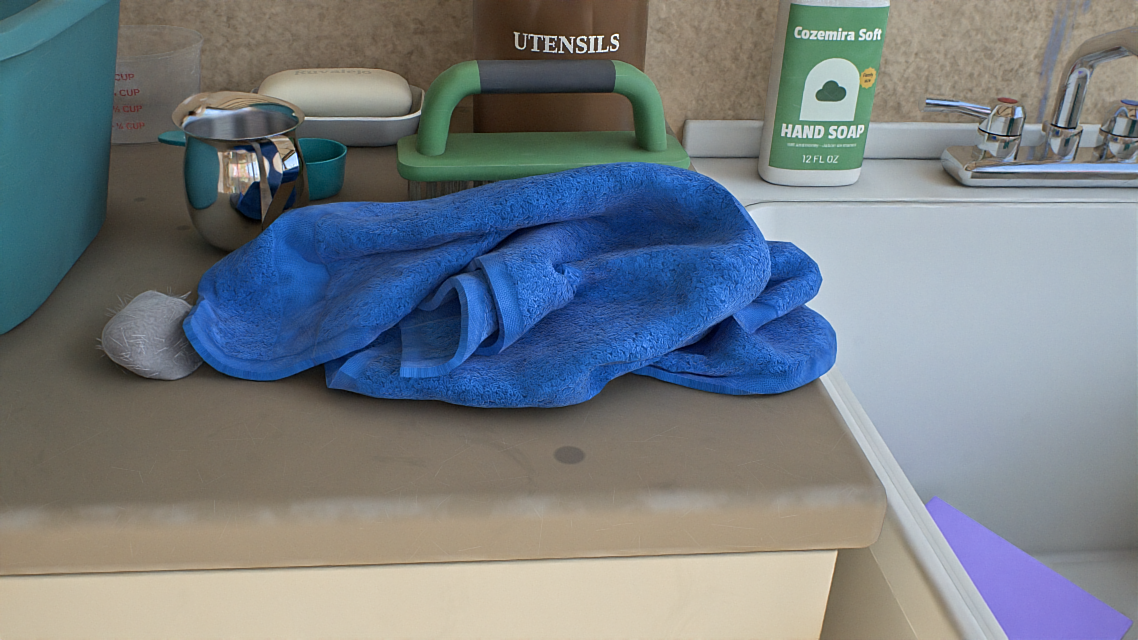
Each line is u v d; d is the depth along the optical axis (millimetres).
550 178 448
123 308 482
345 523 361
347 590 385
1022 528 899
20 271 448
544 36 641
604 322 423
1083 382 839
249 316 467
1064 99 780
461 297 409
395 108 699
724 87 816
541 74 567
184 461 378
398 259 457
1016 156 792
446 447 392
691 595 402
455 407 417
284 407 413
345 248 463
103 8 502
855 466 391
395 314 435
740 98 822
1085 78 768
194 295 496
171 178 635
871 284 783
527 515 367
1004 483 876
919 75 826
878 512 381
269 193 519
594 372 425
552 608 399
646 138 595
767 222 752
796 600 409
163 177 636
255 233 526
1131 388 846
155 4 748
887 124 831
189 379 429
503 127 680
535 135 616
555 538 372
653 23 787
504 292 414
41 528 351
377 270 454
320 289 466
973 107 777
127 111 670
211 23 757
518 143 601
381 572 382
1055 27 818
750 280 422
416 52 781
